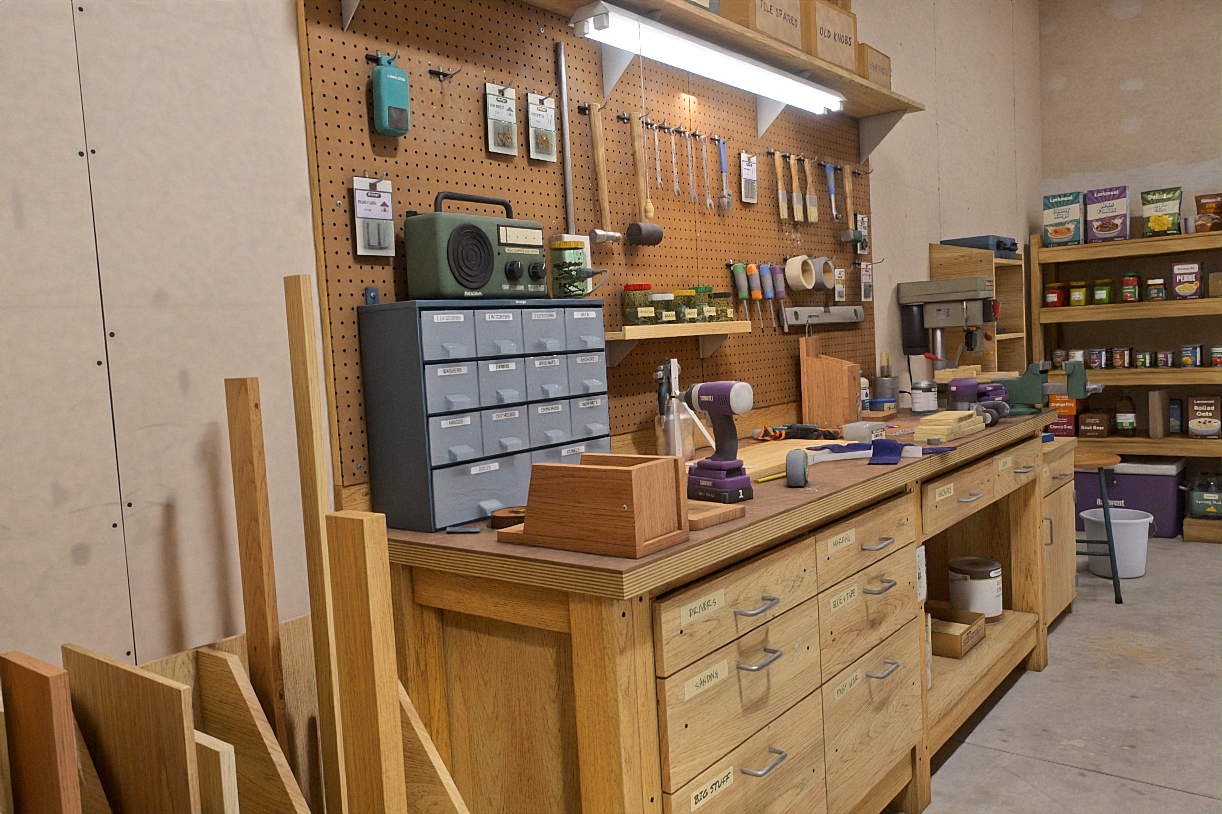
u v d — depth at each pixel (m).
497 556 1.486
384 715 1.320
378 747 1.317
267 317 1.637
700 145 2.653
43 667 1.016
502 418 1.800
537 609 1.519
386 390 1.714
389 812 1.327
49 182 1.366
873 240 3.672
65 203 1.383
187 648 1.526
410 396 1.673
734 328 2.573
